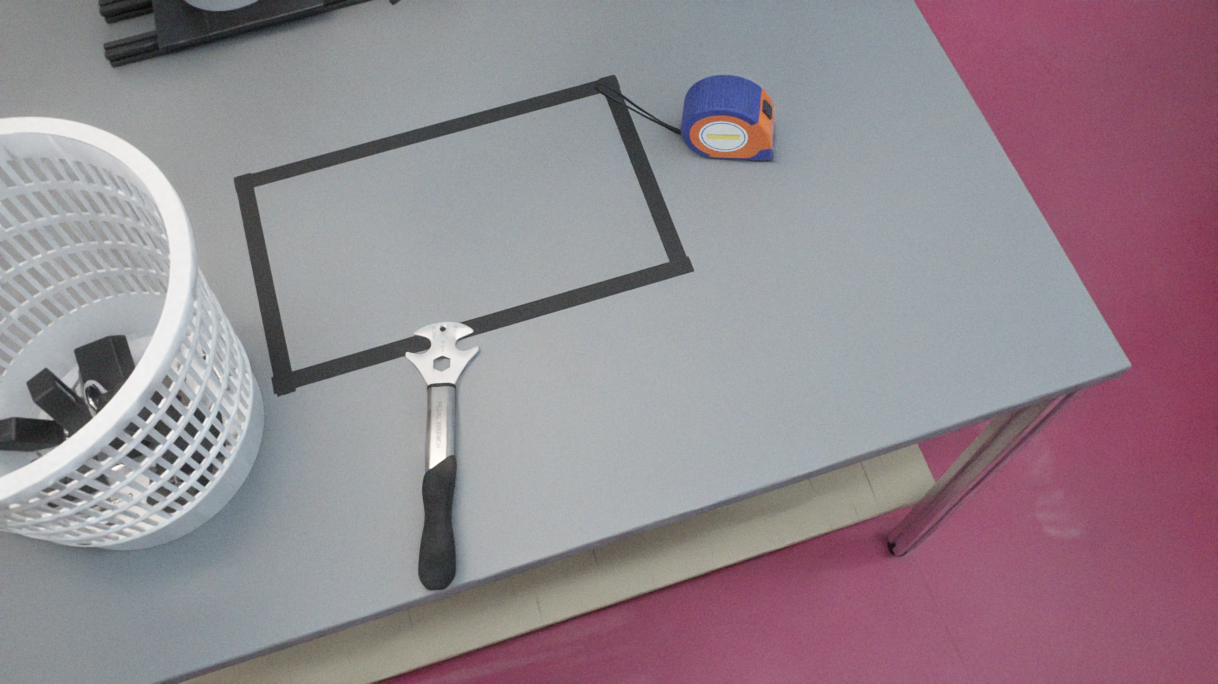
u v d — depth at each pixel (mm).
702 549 1393
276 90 1066
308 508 869
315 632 825
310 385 918
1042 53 2039
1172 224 1859
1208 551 1599
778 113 1036
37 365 886
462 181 1010
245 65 1082
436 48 1085
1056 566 1596
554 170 1013
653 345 927
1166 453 1671
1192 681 1516
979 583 1588
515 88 1059
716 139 982
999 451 1120
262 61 1084
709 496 864
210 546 856
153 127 1050
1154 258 1829
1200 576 1583
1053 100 1987
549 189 1003
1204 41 2042
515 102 1051
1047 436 1689
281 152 1031
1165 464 1663
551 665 1552
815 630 1564
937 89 1044
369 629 1358
